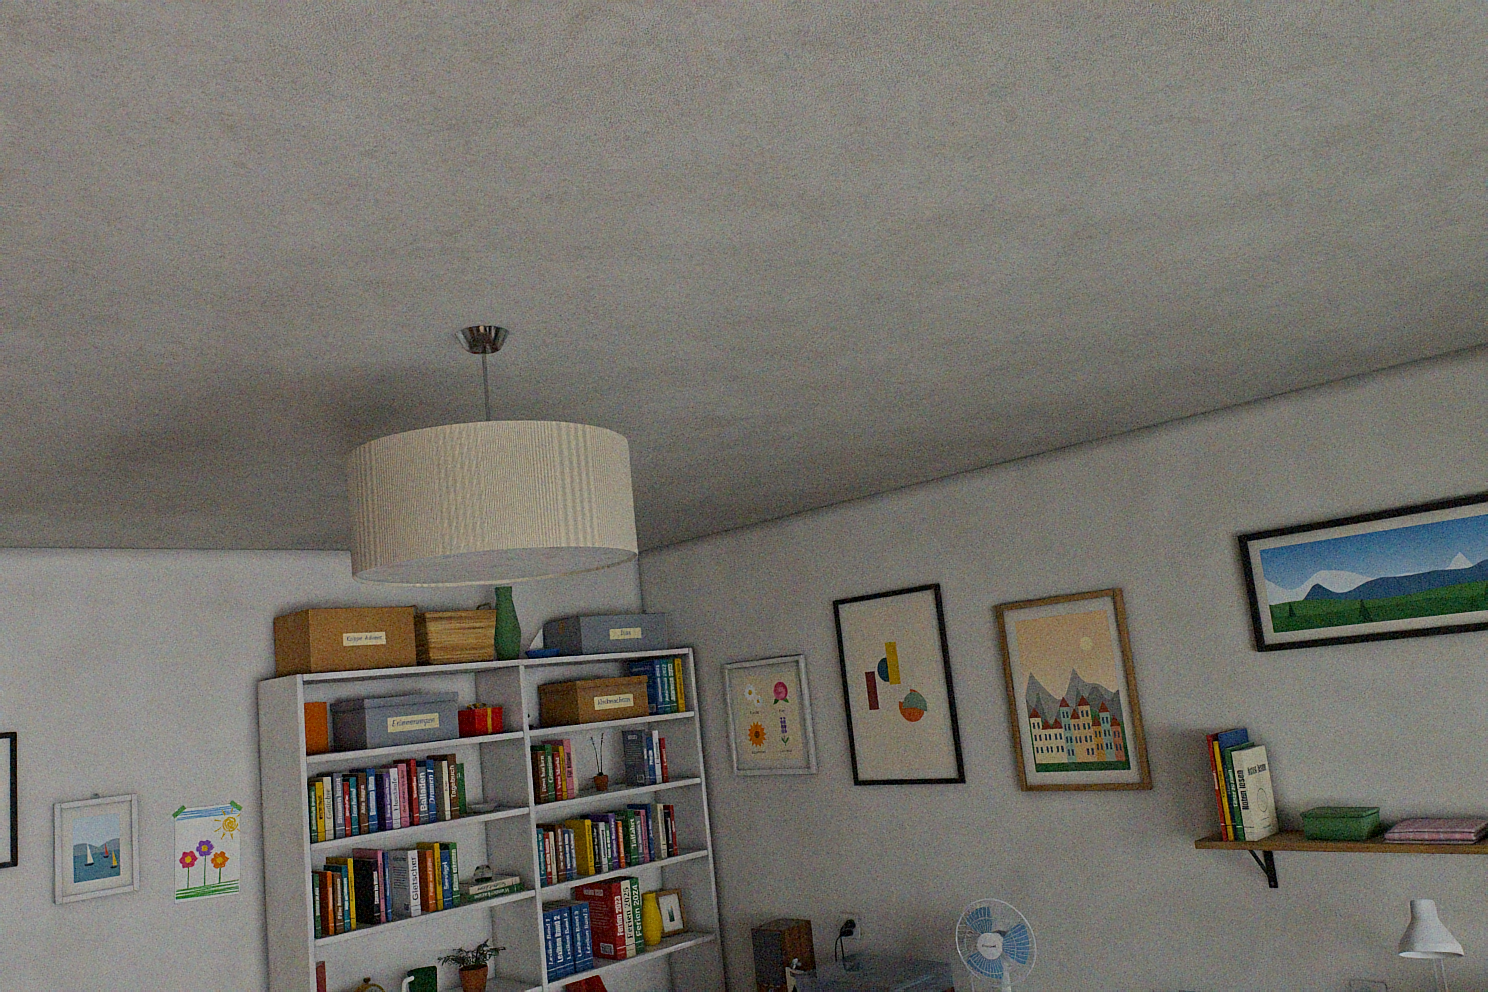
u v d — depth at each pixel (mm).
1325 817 3038
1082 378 2866
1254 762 3213
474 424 1786
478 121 1318
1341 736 3160
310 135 1309
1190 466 3499
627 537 1931
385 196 1481
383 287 1788
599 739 5000
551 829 4440
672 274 1864
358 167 1396
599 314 2019
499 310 1946
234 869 3885
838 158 1510
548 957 4296
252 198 1446
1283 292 2314
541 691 4781
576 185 1508
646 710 4837
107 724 3704
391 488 1799
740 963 4780
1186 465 3508
